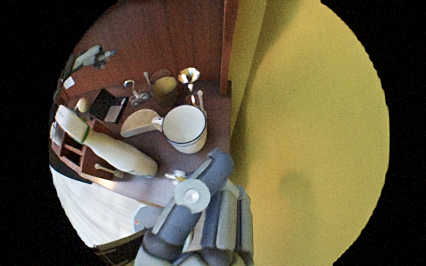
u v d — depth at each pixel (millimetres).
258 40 290
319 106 95
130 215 943
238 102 592
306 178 108
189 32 261
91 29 107
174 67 379
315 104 101
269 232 156
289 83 153
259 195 238
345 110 62
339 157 68
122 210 950
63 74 62
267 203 193
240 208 65
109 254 209
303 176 114
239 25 259
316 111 100
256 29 263
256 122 318
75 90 376
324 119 89
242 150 473
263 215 197
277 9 136
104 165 251
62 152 177
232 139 835
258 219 215
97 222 800
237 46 328
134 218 748
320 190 83
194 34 268
